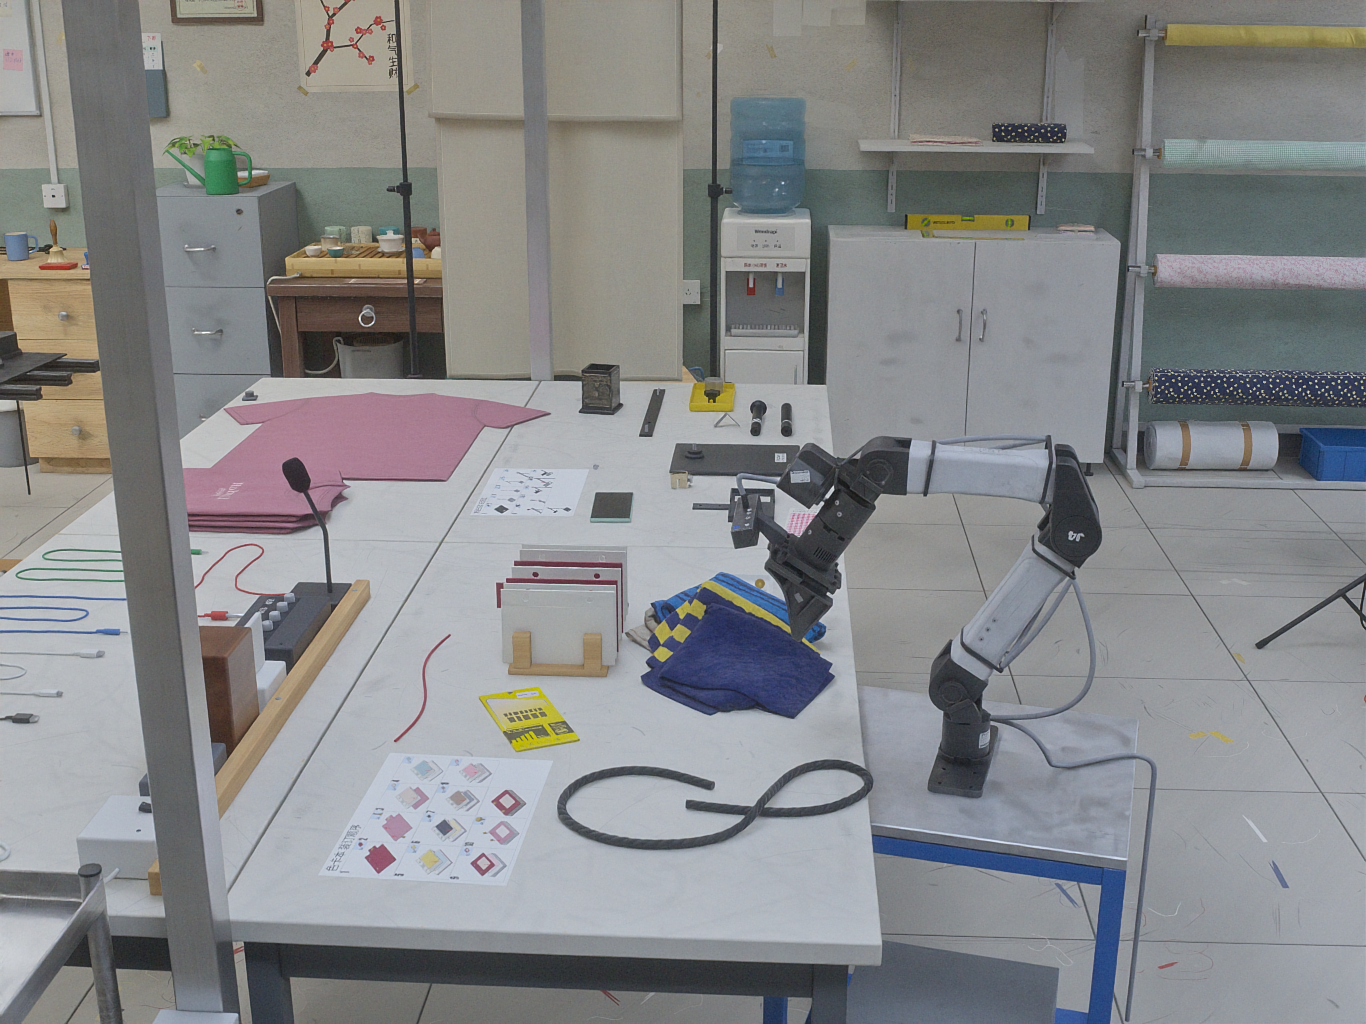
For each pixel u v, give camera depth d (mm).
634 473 3194
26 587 2591
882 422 5720
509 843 1817
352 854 1793
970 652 2043
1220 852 3263
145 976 2854
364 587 2511
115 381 1432
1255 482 5618
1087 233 5632
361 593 2493
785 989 1684
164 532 1475
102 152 1368
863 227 5798
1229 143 5506
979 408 5682
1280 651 4252
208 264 5596
